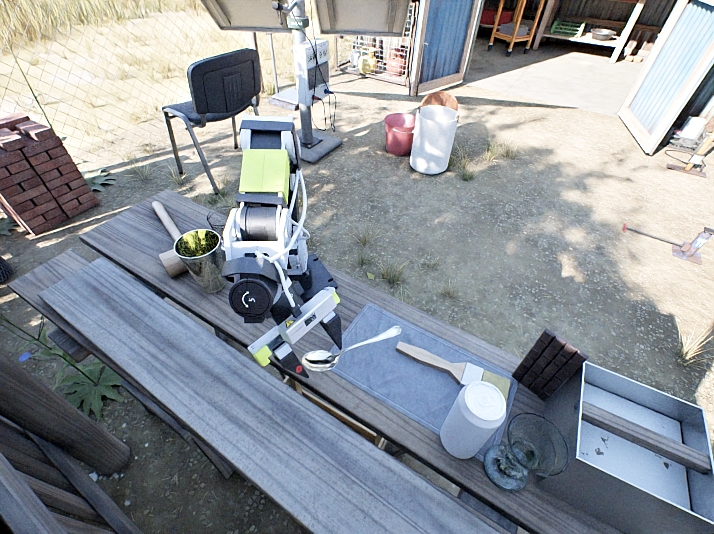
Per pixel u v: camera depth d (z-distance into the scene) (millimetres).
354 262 1945
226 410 574
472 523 475
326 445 540
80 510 811
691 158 2669
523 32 4825
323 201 2346
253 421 562
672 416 535
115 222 980
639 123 3043
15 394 813
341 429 557
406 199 2387
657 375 1505
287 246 503
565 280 1888
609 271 1945
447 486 1193
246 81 2105
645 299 1807
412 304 1746
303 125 2713
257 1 2474
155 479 1186
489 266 1949
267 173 525
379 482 507
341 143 2912
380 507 485
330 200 2356
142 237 938
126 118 3094
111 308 712
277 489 497
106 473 1188
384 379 669
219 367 627
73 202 2127
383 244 2057
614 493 461
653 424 529
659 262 2007
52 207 2046
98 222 2133
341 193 2418
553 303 1773
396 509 484
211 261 738
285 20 2610
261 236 496
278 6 1702
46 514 531
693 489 463
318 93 2501
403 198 2395
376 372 679
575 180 2617
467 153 2872
